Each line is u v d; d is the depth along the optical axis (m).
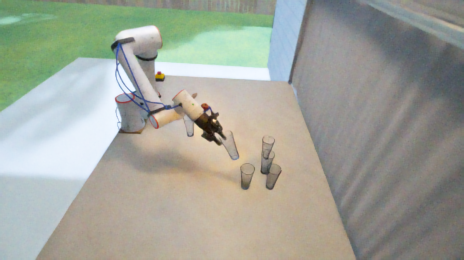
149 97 1.047
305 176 1.236
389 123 0.806
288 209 1.075
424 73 0.661
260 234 0.976
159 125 1.055
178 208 1.051
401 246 0.708
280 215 1.049
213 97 1.820
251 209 1.066
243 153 1.349
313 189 1.171
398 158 0.735
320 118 1.394
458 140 0.545
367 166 0.893
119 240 0.928
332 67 1.271
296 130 1.543
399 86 0.753
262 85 2.016
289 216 1.047
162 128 1.491
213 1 7.301
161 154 1.310
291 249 0.933
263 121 1.604
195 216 1.025
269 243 0.948
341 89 1.157
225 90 1.916
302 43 1.850
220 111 1.673
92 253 0.885
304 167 1.286
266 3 7.291
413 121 0.696
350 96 1.067
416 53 0.690
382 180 0.803
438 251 0.587
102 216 1.004
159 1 7.350
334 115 1.194
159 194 1.104
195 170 1.231
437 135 0.610
